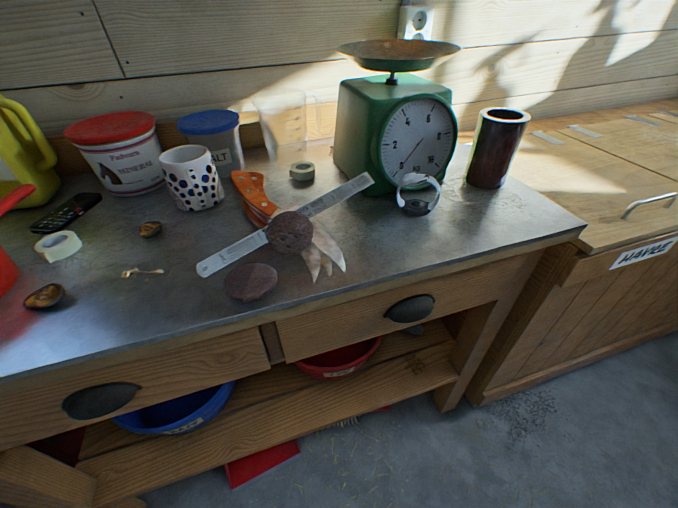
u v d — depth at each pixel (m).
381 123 0.526
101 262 0.488
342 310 0.500
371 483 0.956
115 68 0.638
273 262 0.479
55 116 0.657
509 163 0.592
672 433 1.039
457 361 0.905
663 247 0.662
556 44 0.912
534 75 0.955
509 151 0.571
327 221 0.557
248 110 0.766
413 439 1.044
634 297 0.863
